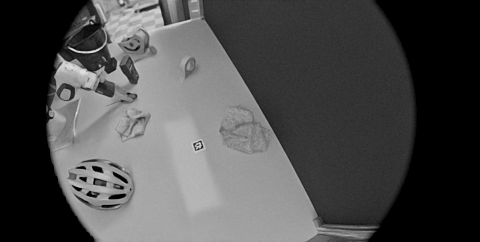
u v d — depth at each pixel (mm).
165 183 554
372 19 176
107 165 483
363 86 241
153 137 653
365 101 245
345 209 350
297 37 366
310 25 310
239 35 694
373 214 255
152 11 3228
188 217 494
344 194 349
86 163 453
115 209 459
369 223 266
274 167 600
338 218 383
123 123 643
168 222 479
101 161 501
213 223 487
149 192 531
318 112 385
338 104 314
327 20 263
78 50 693
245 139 622
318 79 350
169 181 559
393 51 164
